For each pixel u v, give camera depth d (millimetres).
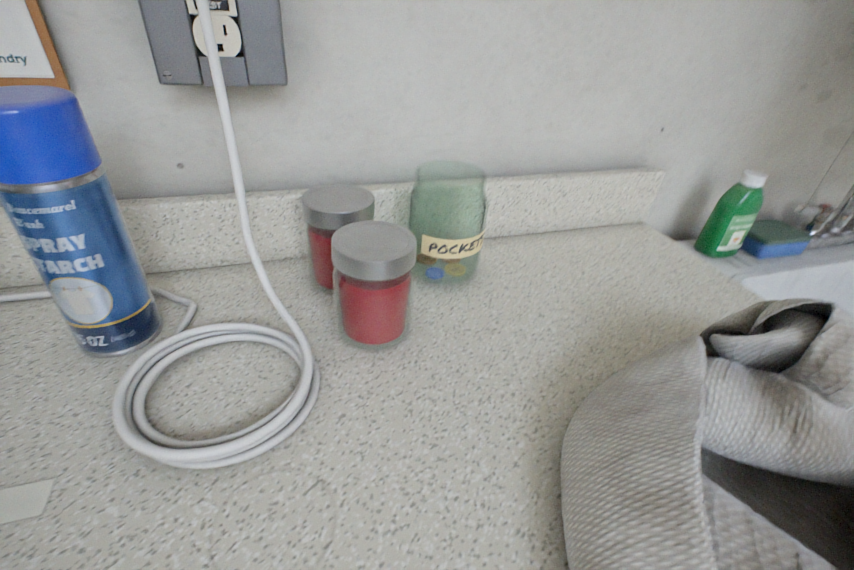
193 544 248
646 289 495
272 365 364
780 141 679
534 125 533
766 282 632
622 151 597
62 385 334
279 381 350
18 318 392
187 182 449
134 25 365
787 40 574
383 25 421
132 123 405
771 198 754
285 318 361
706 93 583
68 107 272
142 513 260
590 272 518
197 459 274
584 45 493
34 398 322
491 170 551
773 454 258
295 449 301
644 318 450
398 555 249
